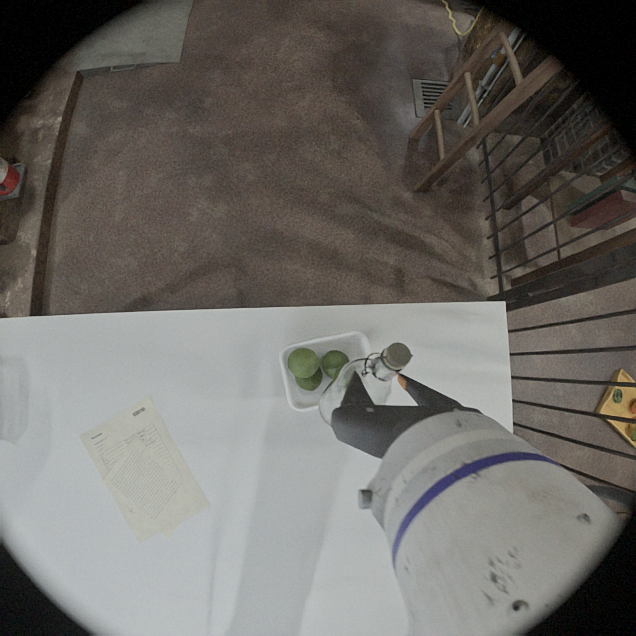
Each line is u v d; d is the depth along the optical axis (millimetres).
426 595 106
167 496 722
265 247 1700
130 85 1790
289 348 660
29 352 749
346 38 1825
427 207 1725
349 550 715
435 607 99
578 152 1147
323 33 1828
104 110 1773
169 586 703
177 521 717
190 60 1806
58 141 1689
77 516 715
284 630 695
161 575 705
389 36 1831
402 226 1715
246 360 751
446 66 1813
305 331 758
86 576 701
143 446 731
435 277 1692
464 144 1303
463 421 172
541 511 100
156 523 716
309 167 1740
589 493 109
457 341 758
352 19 1842
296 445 735
